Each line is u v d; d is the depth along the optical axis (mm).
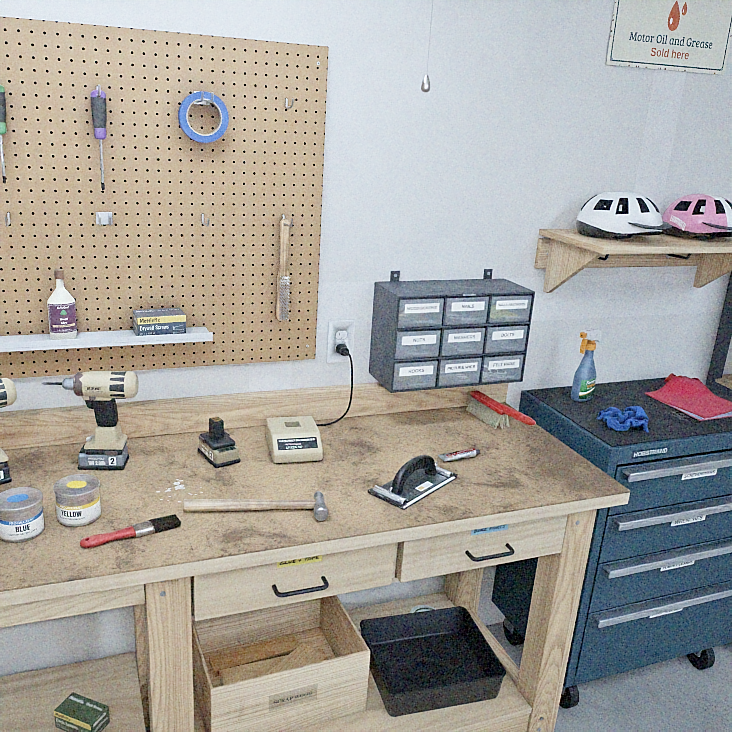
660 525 2109
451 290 1990
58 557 1388
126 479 1687
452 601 2435
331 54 1794
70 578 1331
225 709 1780
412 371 1982
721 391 2562
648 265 2350
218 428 1792
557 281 2160
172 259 1794
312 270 1935
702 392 2343
